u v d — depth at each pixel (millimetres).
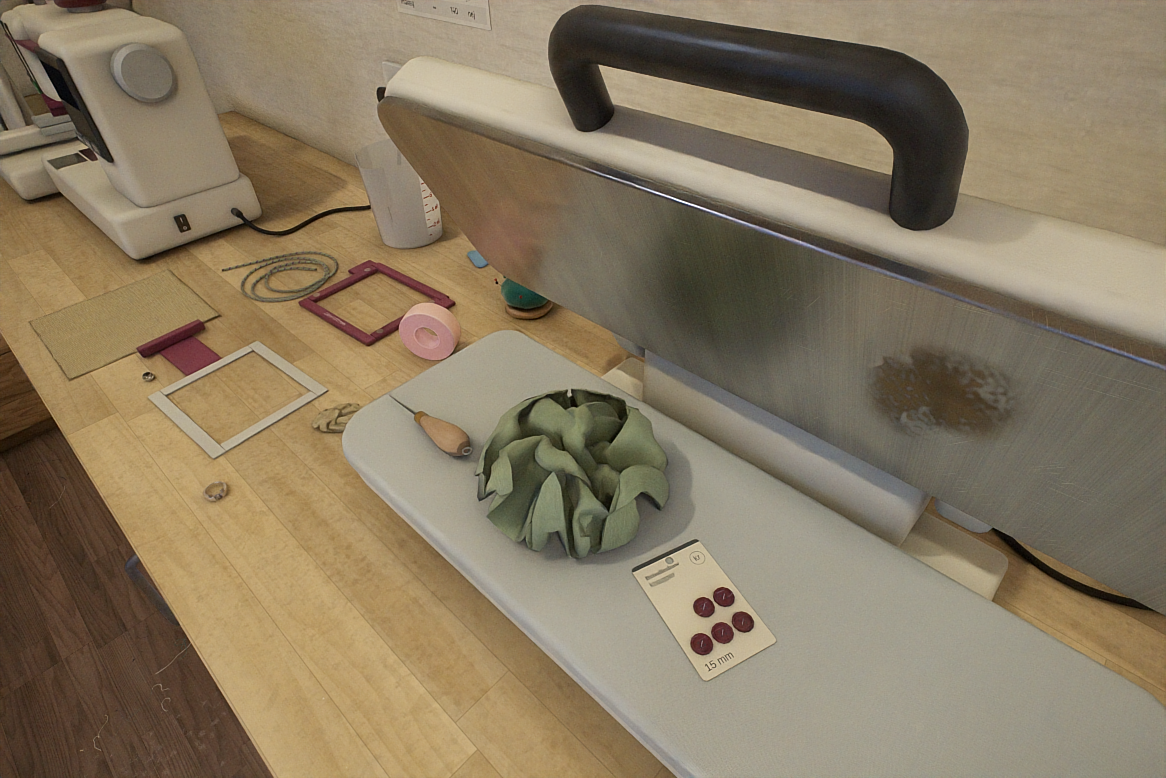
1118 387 222
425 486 522
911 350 285
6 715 1341
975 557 500
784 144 620
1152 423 227
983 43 473
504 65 833
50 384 755
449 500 510
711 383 539
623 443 489
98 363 784
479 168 432
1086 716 374
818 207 273
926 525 524
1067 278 223
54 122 1187
